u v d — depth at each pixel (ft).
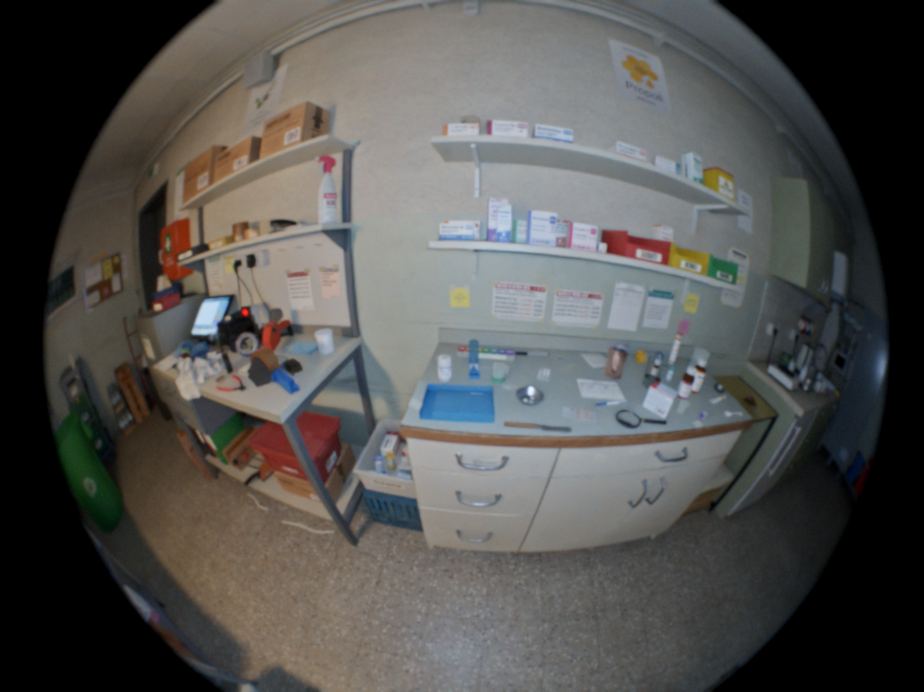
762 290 2.667
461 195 2.908
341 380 4.189
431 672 1.436
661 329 3.290
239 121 2.316
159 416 4.505
